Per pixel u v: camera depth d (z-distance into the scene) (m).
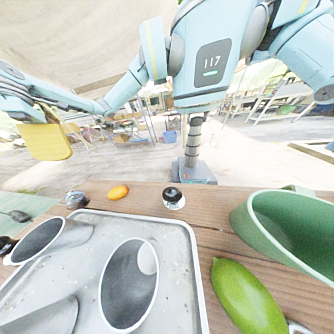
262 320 0.082
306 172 0.951
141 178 1.284
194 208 0.223
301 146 1.231
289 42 0.281
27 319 0.095
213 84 0.387
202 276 0.136
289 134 1.703
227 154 1.460
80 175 1.616
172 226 0.195
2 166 2.810
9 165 2.784
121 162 1.797
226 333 0.101
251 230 0.119
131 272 0.133
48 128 0.273
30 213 0.613
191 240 0.159
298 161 1.098
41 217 0.270
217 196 0.240
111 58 1.545
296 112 2.679
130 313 0.085
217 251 0.155
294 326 0.095
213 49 0.309
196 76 0.372
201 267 0.143
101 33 1.174
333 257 0.107
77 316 0.123
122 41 1.320
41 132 0.265
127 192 0.276
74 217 0.246
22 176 1.959
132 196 0.284
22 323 0.091
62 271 0.163
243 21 0.277
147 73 0.403
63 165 2.125
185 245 0.167
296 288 0.117
